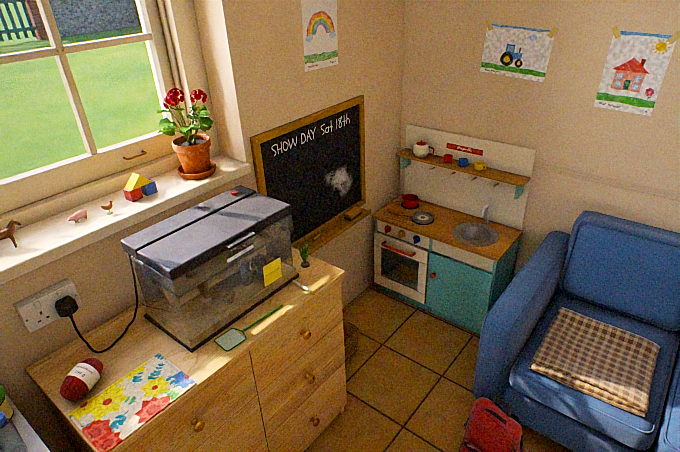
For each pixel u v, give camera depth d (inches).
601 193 81.05
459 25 84.42
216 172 66.44
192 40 63.31
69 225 54.46
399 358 91.32
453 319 98.99
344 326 93.14
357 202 95.62
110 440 43.25
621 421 59.42
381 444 75.52
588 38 72.59
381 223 99.91
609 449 63.18
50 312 51.35
